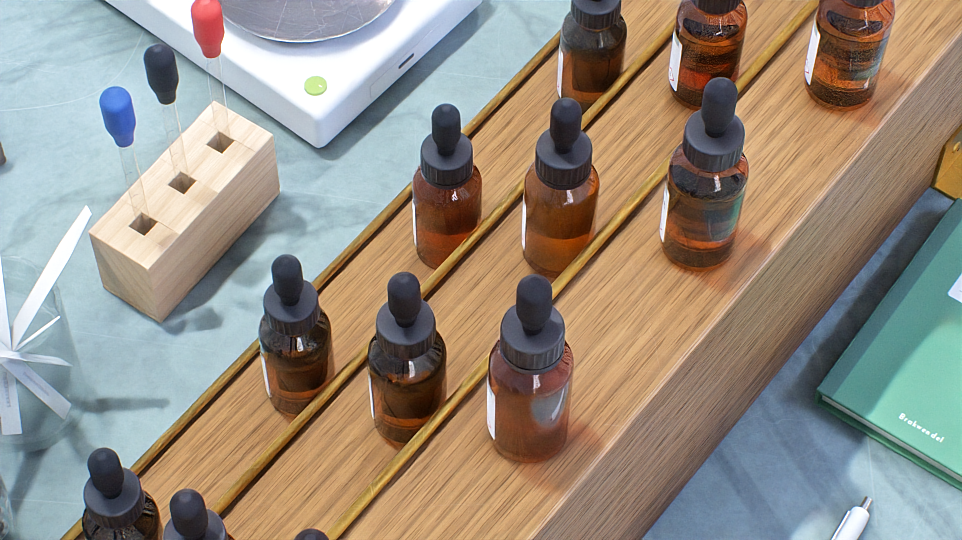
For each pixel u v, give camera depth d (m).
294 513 0.906
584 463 0.857
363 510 0.846
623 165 1.006
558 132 0.895
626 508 0.939
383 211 1.052
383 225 1.054
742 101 0.958
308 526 0.903
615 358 0.884
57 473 1.018
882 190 1.021
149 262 1.024
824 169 0.937
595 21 1.029
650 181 0.926
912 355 1.038
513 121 1.089
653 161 1.008
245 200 1.076
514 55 1.158
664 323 0.893
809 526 1.003
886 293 1.074
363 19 1.109
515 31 1.167
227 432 0.990
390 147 1.124
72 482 1.015
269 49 1.114
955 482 1.013
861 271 1.082
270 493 0.911
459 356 0.949
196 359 1.052
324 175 1.114
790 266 0.949
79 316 1.066
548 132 0.916
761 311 0.949
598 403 0.872
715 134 0.844
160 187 1.048
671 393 0.895
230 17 1.110
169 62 0.963
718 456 1.023
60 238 1.092
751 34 1.050
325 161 1.119
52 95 1.142
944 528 1.003
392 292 0.841
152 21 1.146
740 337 0.943
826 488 1.014
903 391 1.027
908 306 1.054
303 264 1.083
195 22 0.981
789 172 0.936
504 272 0.973
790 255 0.938
